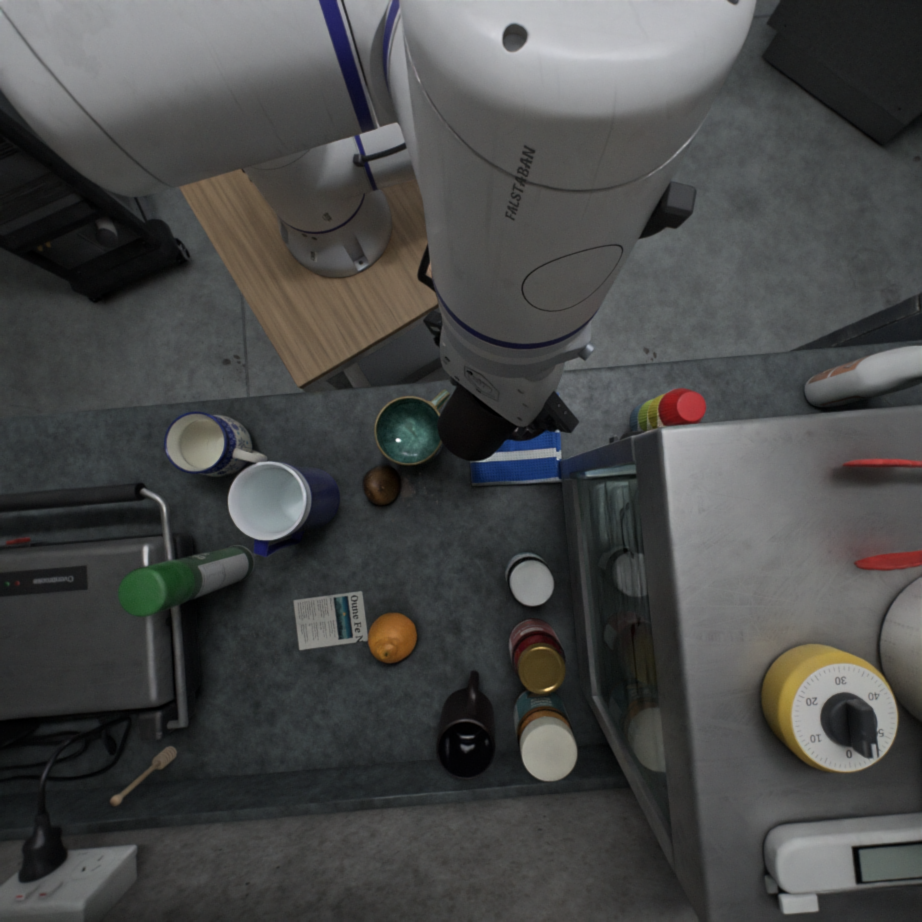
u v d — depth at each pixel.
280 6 0.176
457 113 0.125
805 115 1.661
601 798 0.597
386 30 0.182
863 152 1.655
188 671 0.655
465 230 0.168
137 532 0.706
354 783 0.646
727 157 1.655
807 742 0.275
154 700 0.596
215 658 0.698
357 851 0.543
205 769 0.692
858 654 0.304
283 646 0.699
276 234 0.830
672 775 0.337
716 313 1.632
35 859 0.491
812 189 1.650
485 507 0.707
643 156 0.129
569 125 0.116
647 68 0.109
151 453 0.711
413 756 0.692
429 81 0.125
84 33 0.171
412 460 0.689
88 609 0.597
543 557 0.704
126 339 1.631
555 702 0.646
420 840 0.552
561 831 0.547
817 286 1.636
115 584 0.598
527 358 0.260
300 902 0.480
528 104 0.113
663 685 0.340
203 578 0.574
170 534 0.619
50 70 0.175
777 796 0.300
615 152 0.124
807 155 1.655
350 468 0.710
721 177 1.652
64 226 1.286
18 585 0.597
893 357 0.579
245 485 0.586
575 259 0.170
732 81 1.667
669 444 0.310
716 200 1.649
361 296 0.825
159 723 0.608
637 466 0.356
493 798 0.612
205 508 0.708
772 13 1.534
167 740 0.693
